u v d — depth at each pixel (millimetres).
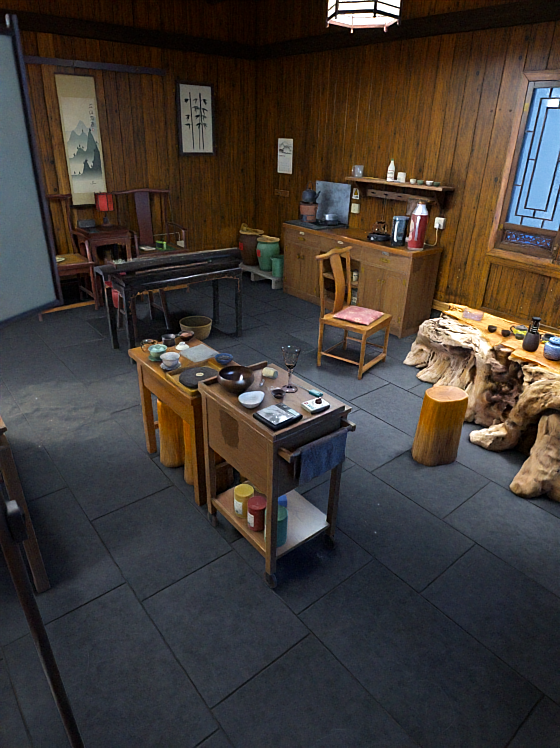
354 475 2552
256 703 1500
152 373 2242
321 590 1894
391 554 2069
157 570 1955
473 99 3688
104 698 1493
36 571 1785
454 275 4233
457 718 1471
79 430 2850
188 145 5265
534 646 1695
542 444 2445
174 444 2510
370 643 1696
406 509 2327
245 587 1896
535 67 3293
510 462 2694
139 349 2428
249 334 4304
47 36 4092
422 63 3925
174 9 4684
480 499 2406
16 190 519
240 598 1849
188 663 1609
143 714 1456
